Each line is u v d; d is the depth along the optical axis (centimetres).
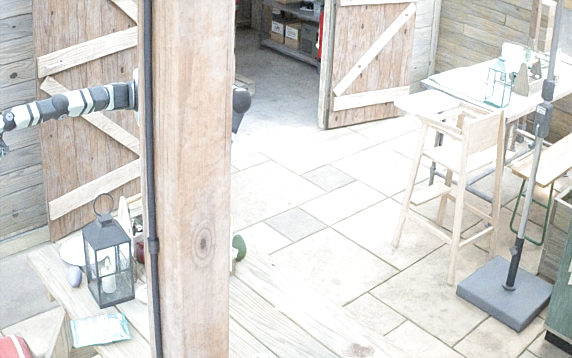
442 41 629.5
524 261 396.5
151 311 71.5
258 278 239.0
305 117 574.5
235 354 203.8
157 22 56.9
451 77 434.2
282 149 517.9
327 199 453.9
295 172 486.1
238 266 244.8
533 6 511.2
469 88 421.3
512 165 517.4
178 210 62.2
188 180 61.7
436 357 320.1
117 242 212.5
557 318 318.0
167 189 62.1
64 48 355.1
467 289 358.5
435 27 615.6
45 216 402.5
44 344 311.8
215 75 59.8
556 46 303.8
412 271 384.6
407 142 541.8
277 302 227.6
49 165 369.2
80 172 391.0
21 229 394.9
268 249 398.3
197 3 55.8
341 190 465.8
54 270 234.7
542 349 324.0
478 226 431.4
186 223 63.3
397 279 377.4
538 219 442.7
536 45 523.9
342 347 208.8
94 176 401.6
